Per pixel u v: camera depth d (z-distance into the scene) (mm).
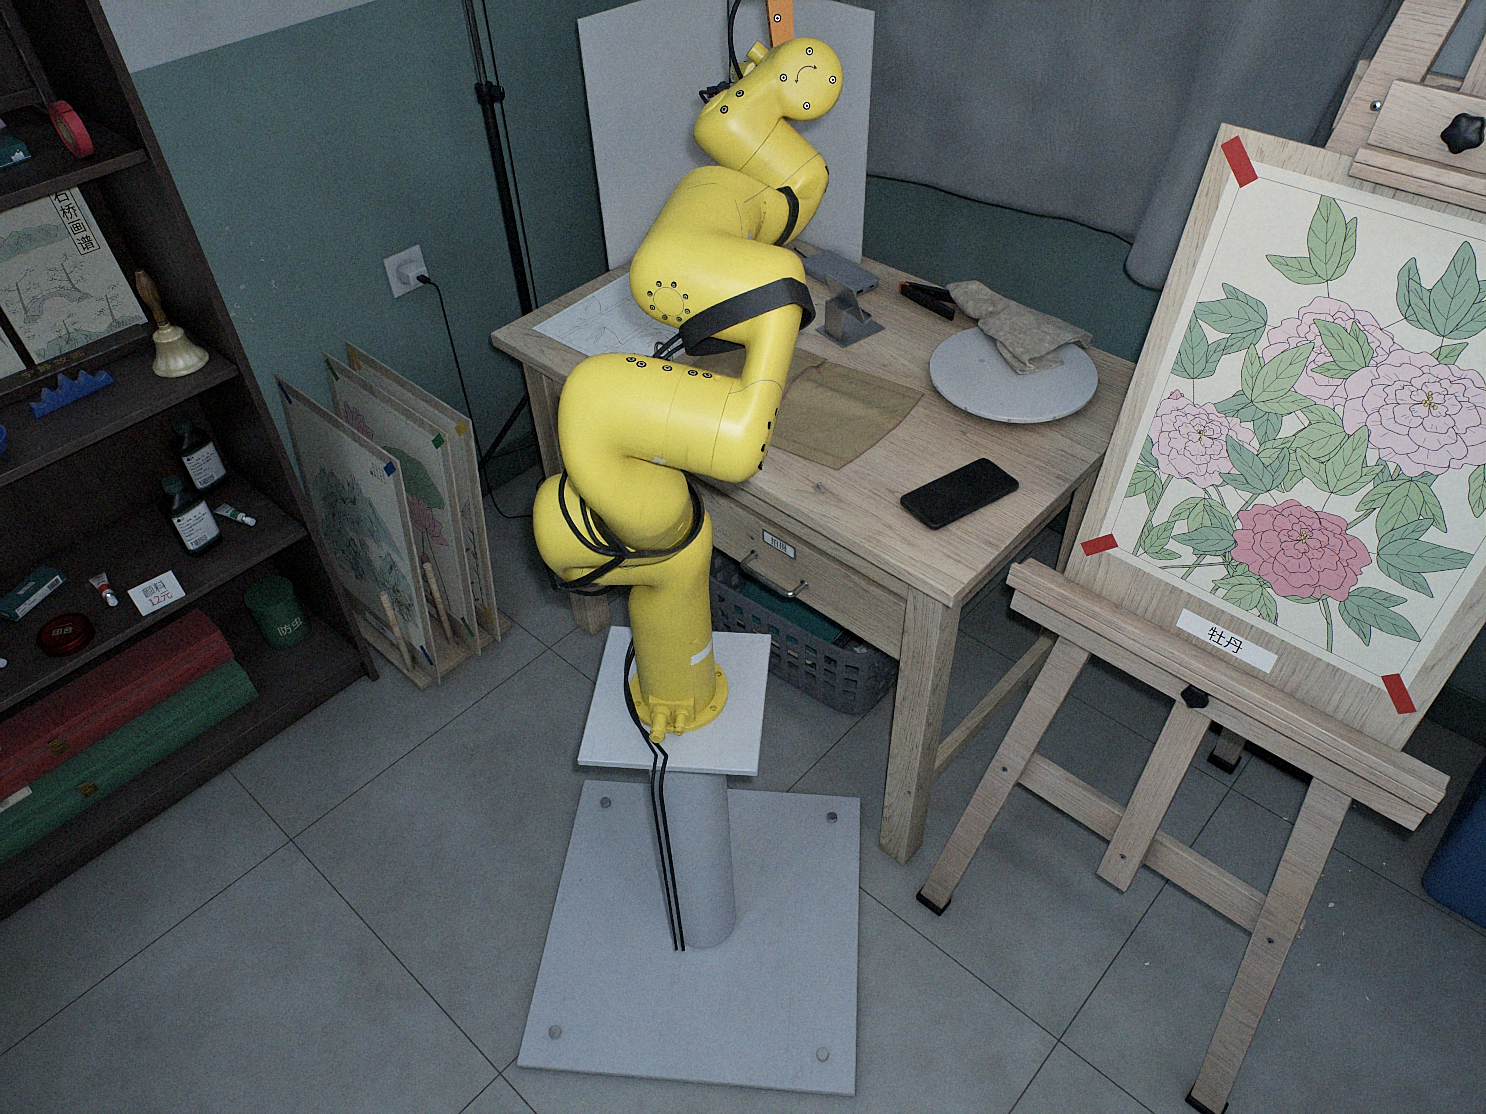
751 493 1489
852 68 1686
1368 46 1401
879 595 1475
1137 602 1263
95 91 1417
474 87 2052
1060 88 1667
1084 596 1290
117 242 1692
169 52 1635
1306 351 1033
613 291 1849
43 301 1621
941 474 1473
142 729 1888
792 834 1872
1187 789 1933
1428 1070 1575
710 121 1028
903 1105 1558
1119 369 1644
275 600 2056
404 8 1877
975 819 1626
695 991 1675
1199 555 1187
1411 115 896
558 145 2264
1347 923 1742
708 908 1636
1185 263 1079
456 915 1791
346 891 1828
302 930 1778
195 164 1736
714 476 877
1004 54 1691
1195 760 1977
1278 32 1389
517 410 2325
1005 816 1902
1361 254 971
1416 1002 1647
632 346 1723
